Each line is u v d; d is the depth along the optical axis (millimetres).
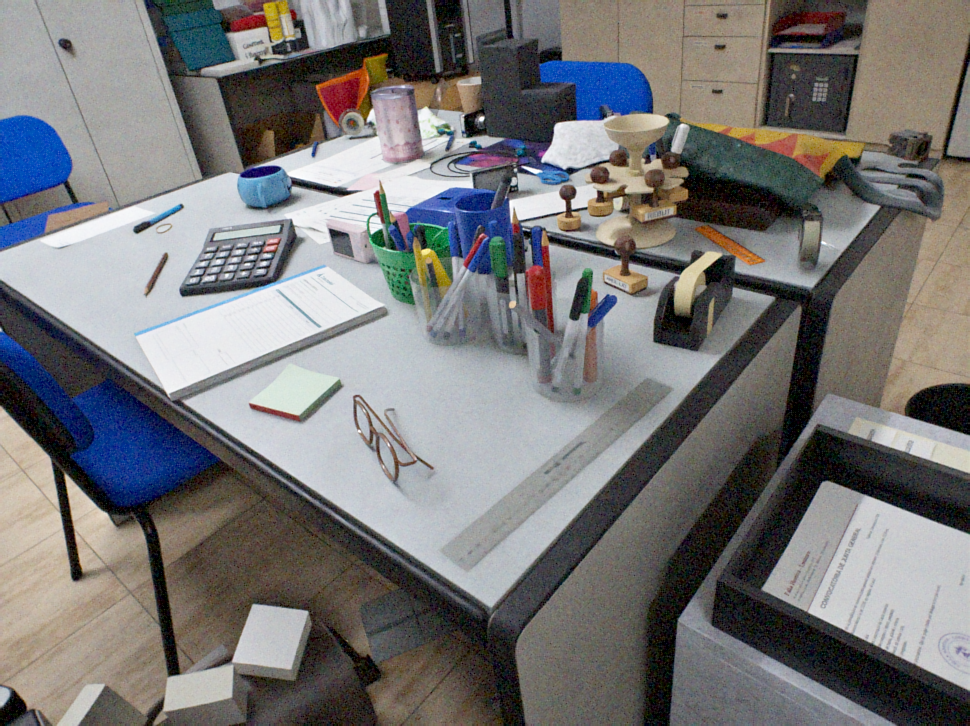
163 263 1173
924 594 604
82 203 2607
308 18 3515
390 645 1325
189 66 3095
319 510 623
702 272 787
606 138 1404
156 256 1212
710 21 3611
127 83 2891
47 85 2669
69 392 1502
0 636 1435
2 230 2419
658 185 964
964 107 3073
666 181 983
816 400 944
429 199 1104
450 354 825
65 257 1259
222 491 1762
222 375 826
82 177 2860
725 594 577
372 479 648
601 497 597
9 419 2162
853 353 1070
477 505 604
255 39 3346
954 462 747
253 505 1705
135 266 1182
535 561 547
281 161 1678
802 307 881
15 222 2490
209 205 1435
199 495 1758
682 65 3824
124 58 2855
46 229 2348
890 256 1087
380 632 1352
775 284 893
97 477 1162
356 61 4127
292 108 3886
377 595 1430
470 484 628
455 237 855
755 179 1041
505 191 975
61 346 1463
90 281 1145
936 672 542
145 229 1346
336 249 1121
